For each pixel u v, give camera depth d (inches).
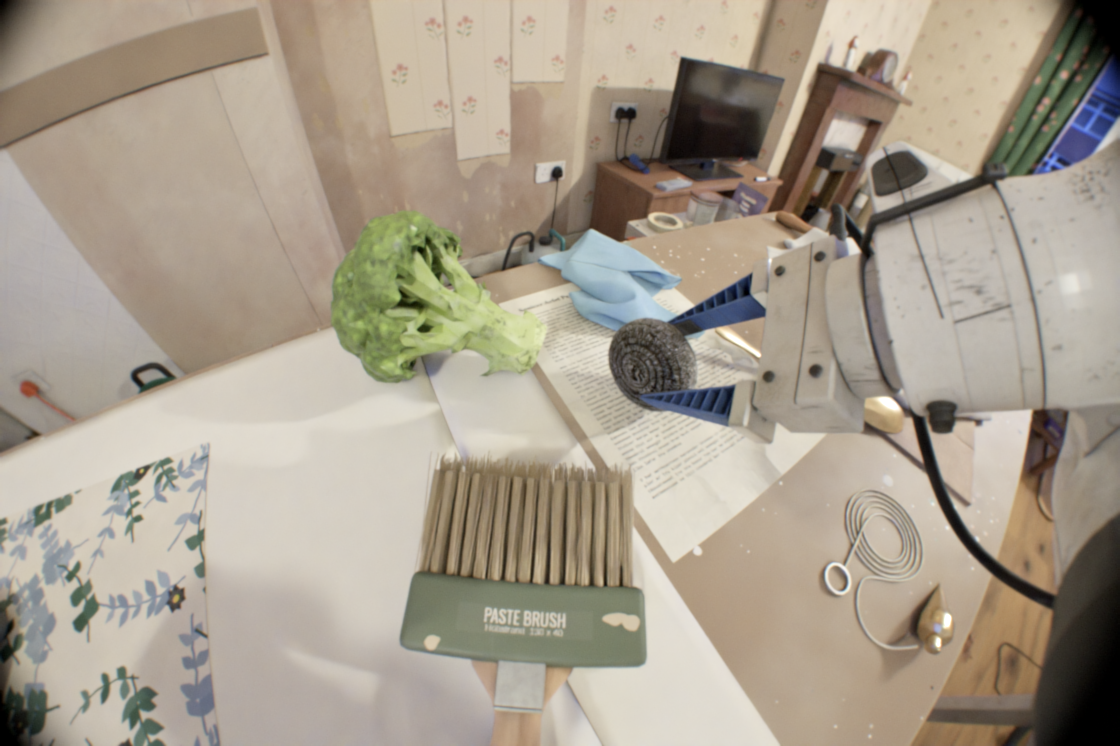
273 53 23.87
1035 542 30.11
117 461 8.78
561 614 6.31
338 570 7.82
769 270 7.60
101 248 23.50
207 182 26.37
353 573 7.82
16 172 15.10
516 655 5.77
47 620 5.06
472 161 50.28
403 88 38.49
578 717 6.04
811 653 6.64
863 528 8.63
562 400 11.86
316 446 10.14
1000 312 2.70
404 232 8.34
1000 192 2.74
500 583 6.71
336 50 31.74
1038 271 2.28
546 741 5.69
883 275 4.00
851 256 5.15
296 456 9.84
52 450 8.51
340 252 43.98
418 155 45.80
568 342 13.68
